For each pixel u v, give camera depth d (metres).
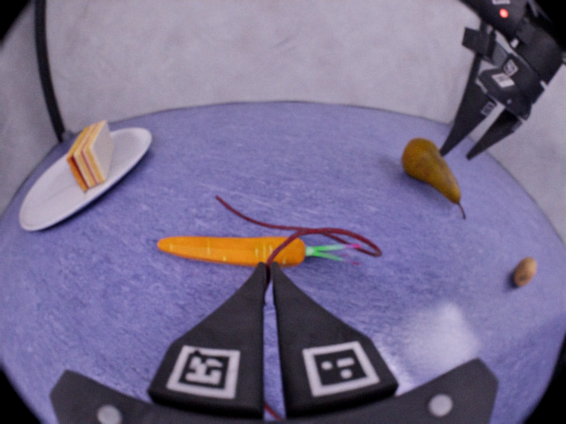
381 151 0.389
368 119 0.529
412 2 0.351
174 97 0.487
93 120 0.436
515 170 0.449
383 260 0.207
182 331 0.141
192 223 0.226
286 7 0.372
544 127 0.268
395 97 0.608
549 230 0.259
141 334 0.130
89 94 0.377
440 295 0.172
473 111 0.147
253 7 0.359
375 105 0.628
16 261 0.122
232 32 0.400
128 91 0.421
